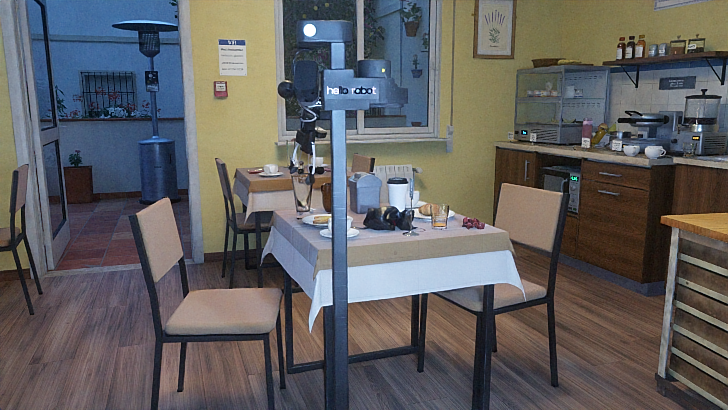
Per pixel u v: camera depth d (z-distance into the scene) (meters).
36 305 3.448
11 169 3.822
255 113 4.291
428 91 4.769
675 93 3.962
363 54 4.525
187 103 4.108
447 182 4.936
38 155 4.001
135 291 3.698
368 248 1.859
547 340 2.915
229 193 3.517
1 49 3.685
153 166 6.787
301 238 1.999
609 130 4.328
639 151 3.696
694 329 2.221
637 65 4.237
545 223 2.355
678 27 3.911
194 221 4.271
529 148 4.446
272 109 4.328
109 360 2.706
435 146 4.837
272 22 4.216
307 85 1.449
